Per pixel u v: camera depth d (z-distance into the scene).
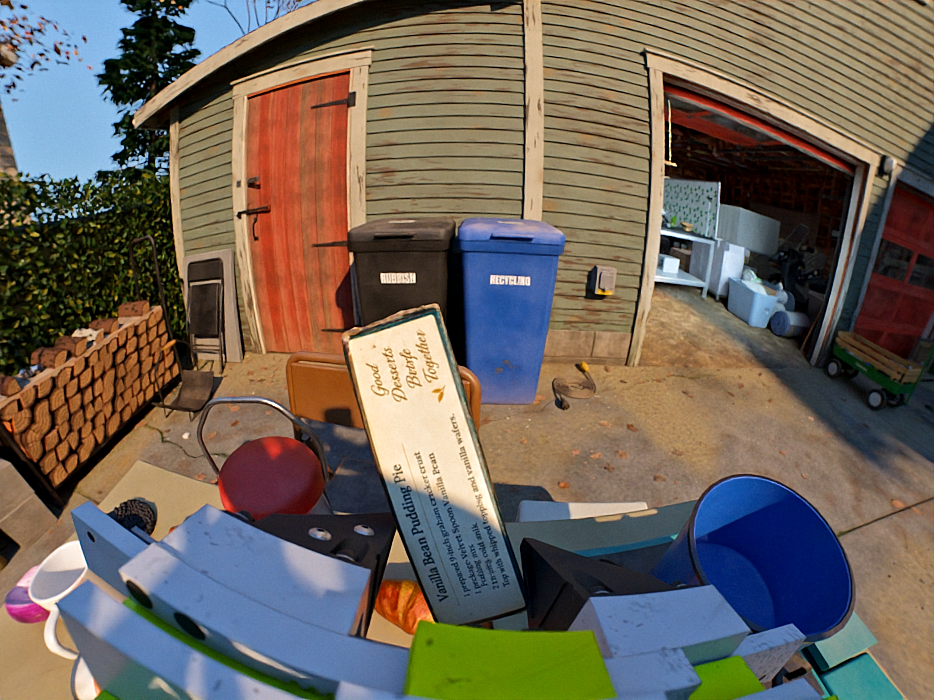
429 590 0.096
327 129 1.807
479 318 1.713
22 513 0.624
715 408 1.871
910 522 0.713
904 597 0.489
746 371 2.304
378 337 0.116
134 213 1.713
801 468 1.241
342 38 1.510
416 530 0.100
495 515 0.102
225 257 2.110
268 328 2.418
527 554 0.114
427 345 0.114
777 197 5.196
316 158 1.892
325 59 1.556
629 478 1.426
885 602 0.505
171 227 2.128
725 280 3.969
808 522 0.164
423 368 0.112
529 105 1.701
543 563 0.097
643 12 1.294
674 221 4.673
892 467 1.028
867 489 0.960
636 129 1.712
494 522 0.101
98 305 1.495
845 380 2.059
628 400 2.007
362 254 1.579
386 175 1.953
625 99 1.630
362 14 1.429
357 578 0.058
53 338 1.078
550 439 1.711
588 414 1.894
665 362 2.455
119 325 1.406
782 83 1.317
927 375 1.936
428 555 0.098
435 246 1.534
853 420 1.506
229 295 2.192
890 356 1.594
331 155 1.886
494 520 0.101
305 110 1.738
